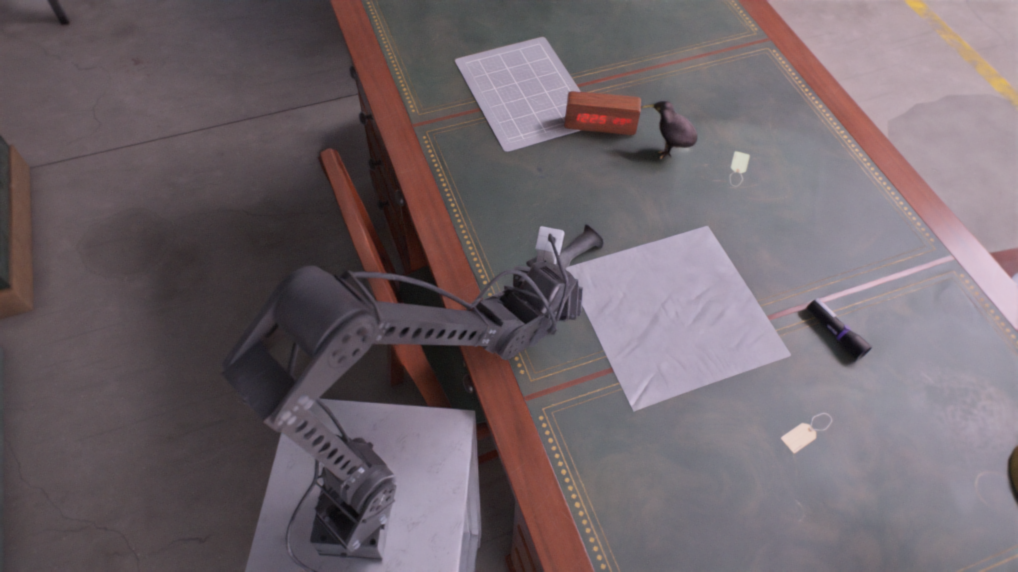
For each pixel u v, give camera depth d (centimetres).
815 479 116.8
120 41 284.2
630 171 151.2
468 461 119.6
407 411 124.1
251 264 229.6
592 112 152.4
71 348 212.4
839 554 110.6
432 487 117.1
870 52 290.8
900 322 133.0
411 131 155.9
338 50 284.5
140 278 225.9
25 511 187.2
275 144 257.2
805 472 117.4
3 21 288.8
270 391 68.5
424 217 143.5
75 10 293.5
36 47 281.2
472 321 95.1
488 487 193.1
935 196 149.3
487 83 164.1
